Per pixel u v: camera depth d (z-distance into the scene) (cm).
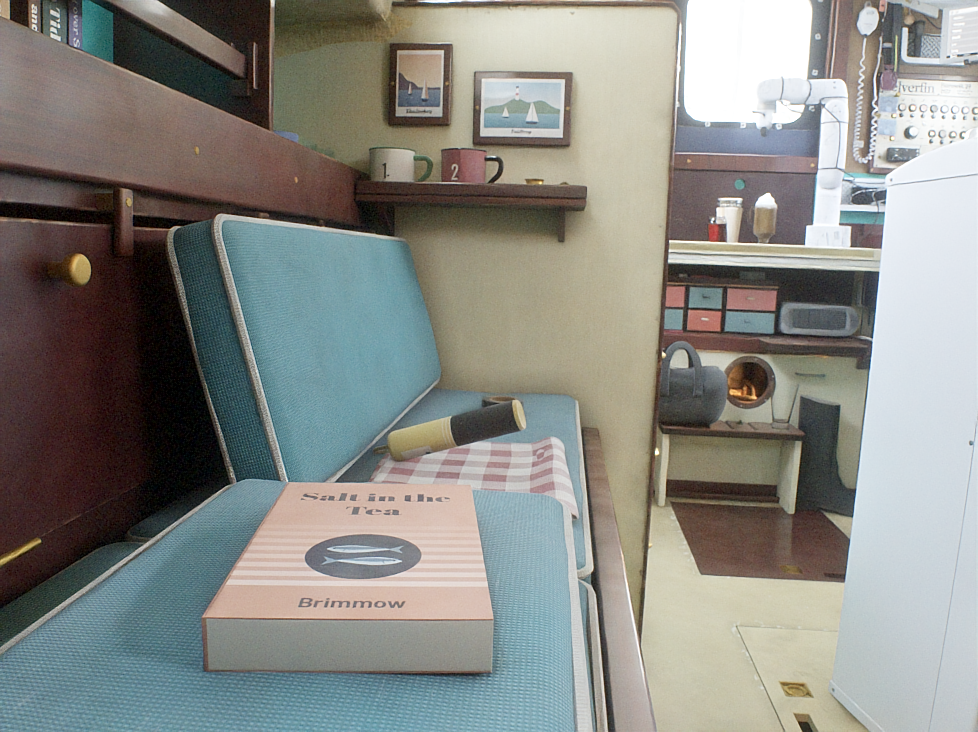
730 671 143.6
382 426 90.4
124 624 32.8
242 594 31.0
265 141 85.8
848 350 231.3
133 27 93.2
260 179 85.1
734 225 258.2
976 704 100.9
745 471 253.7
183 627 32.6
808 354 244.5
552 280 132.2
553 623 35.0
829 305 252.9
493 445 91.2
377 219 133.9
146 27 70.1
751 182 269.0
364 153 132.5
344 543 37.0
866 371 244.6
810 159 264.9
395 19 128.4
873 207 262.1
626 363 132.9
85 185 56.9
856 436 248.0
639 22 124.3
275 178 89.5
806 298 273.6
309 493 44.6
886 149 262.1
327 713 27.0
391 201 122.2
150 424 65.8
